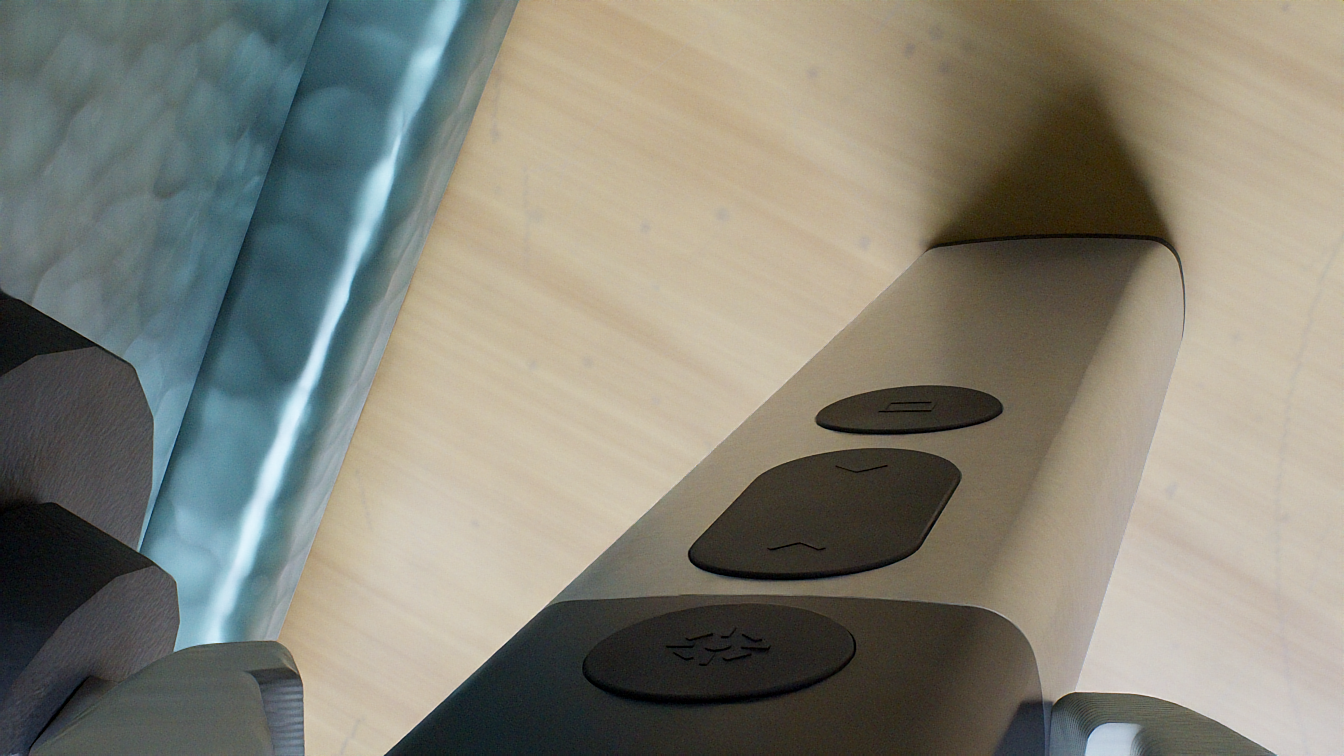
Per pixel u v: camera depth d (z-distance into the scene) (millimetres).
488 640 230
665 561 108
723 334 214
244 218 198
